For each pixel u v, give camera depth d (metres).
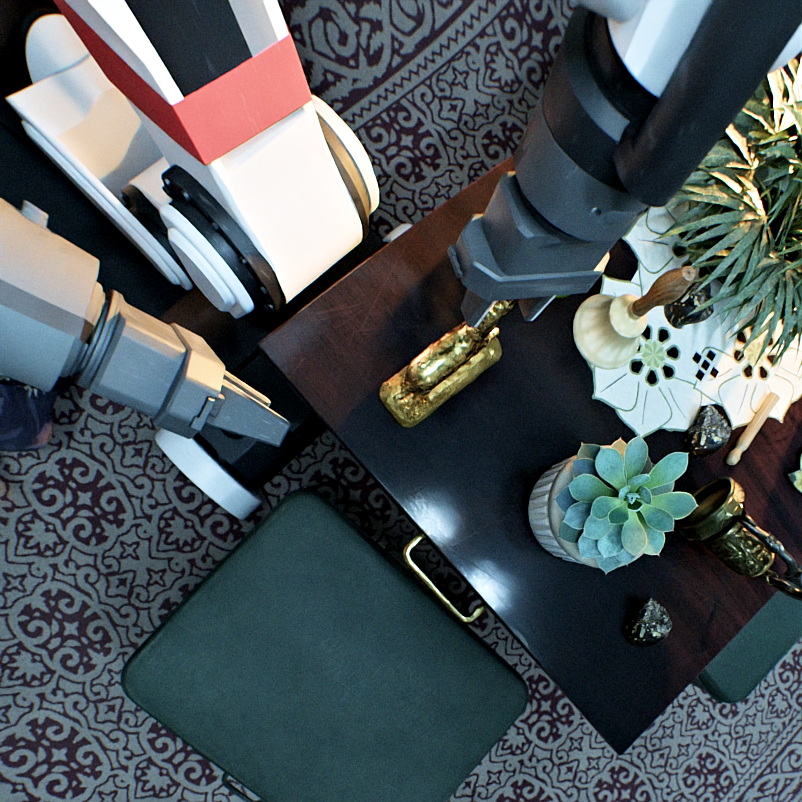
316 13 1.046
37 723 1.005
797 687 1.465
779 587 0.629
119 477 1.013
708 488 0.615
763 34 0.214
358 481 1.128
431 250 0.559
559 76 0.275
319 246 0.519
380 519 1.145
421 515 0.576
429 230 0.557
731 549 0.592
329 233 0.516
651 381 0.634
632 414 0.630
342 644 0.734
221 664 0.698
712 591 0.677
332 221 0.510
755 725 1.437
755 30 0.214
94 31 0.390
